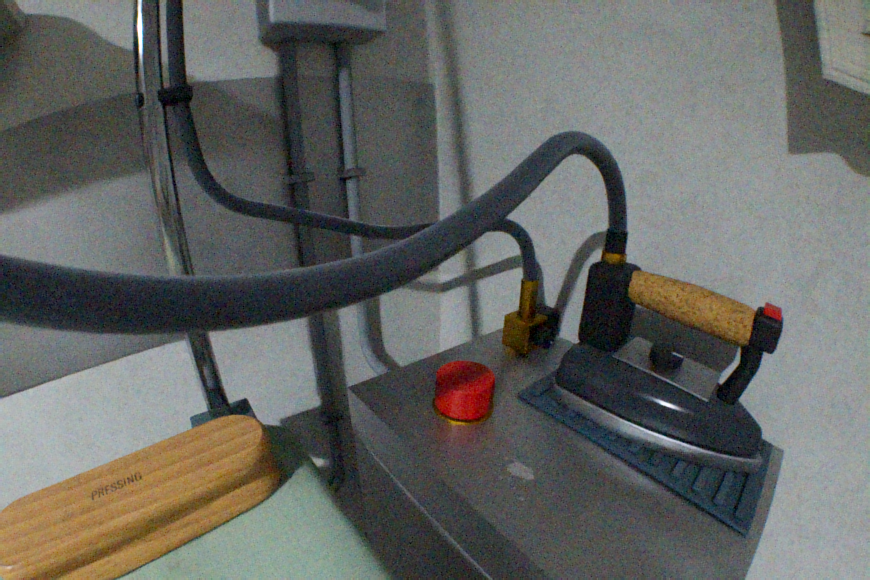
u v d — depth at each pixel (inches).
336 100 18.24
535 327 16.24
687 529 7.43
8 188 11.40
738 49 6.44
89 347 16.37
